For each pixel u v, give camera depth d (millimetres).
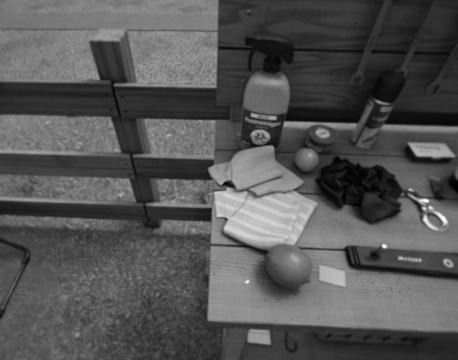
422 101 647
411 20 526
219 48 590
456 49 532
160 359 1031
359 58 583
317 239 494
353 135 664
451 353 822
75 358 1033
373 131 622
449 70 591
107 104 886
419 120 872
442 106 653
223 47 582
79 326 1108
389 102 568
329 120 889
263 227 502
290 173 595
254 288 434
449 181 590
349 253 464
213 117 903
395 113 858
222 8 528
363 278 444
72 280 1238
